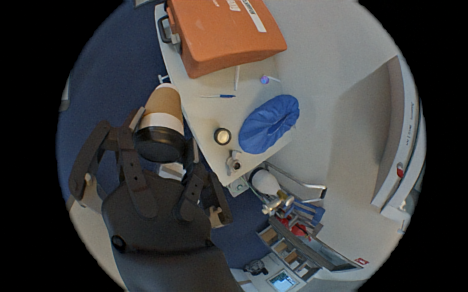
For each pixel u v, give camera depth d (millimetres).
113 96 574
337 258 1070
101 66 314
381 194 113
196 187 85
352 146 317
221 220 93
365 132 244
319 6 98
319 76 317
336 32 143
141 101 776
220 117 411
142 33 470
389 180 90
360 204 313
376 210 206
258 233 2351
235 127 450
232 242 1984
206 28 168
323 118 399
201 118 379
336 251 523
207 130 401
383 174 129
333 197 494
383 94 122
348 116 290
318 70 305
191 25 149
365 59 121
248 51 238
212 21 165
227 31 193
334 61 229
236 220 1793
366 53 103
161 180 67
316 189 614
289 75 432
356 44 114
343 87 256
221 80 373
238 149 482
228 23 184
